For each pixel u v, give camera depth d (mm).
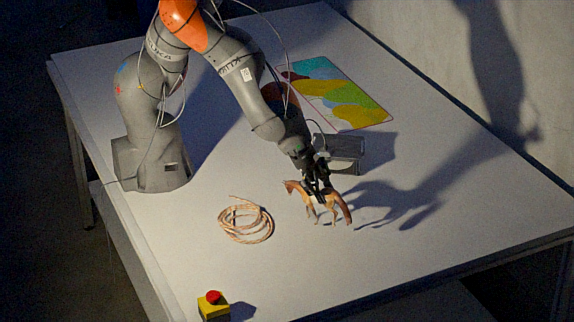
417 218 2696
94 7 6431
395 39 3687
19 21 6239
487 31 3080
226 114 3258
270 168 2945
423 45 3494
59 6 6458
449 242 2594
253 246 2593
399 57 3693
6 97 5285
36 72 5559
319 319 2398
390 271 2487
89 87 3455
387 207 2747
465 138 3088
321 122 3198
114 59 3662
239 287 2440
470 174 2896
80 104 3340
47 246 4059
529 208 2731
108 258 3978
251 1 5120
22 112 5127
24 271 3910
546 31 2790
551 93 2841
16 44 5915
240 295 2412
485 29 3088
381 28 3775
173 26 2343
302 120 2471
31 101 5238
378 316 3289
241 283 2454
